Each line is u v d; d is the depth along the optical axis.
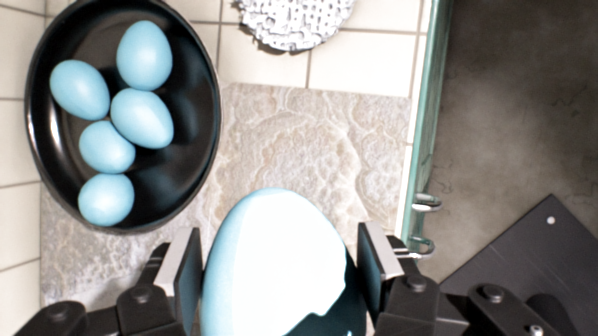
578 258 1.215
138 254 0.582
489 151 1.267
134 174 0.569
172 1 0.531
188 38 0.523
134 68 0.484
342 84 0.481
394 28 0.459
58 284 0.630
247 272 0.140
